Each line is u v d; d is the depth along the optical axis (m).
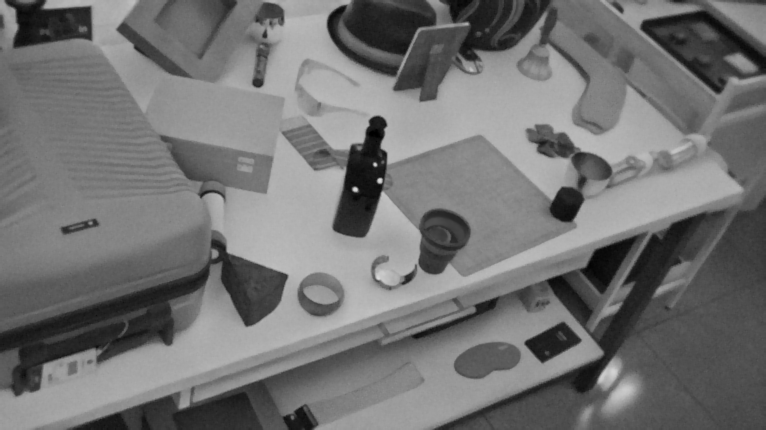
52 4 3.192
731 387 2.530
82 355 1.245
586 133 1.930
